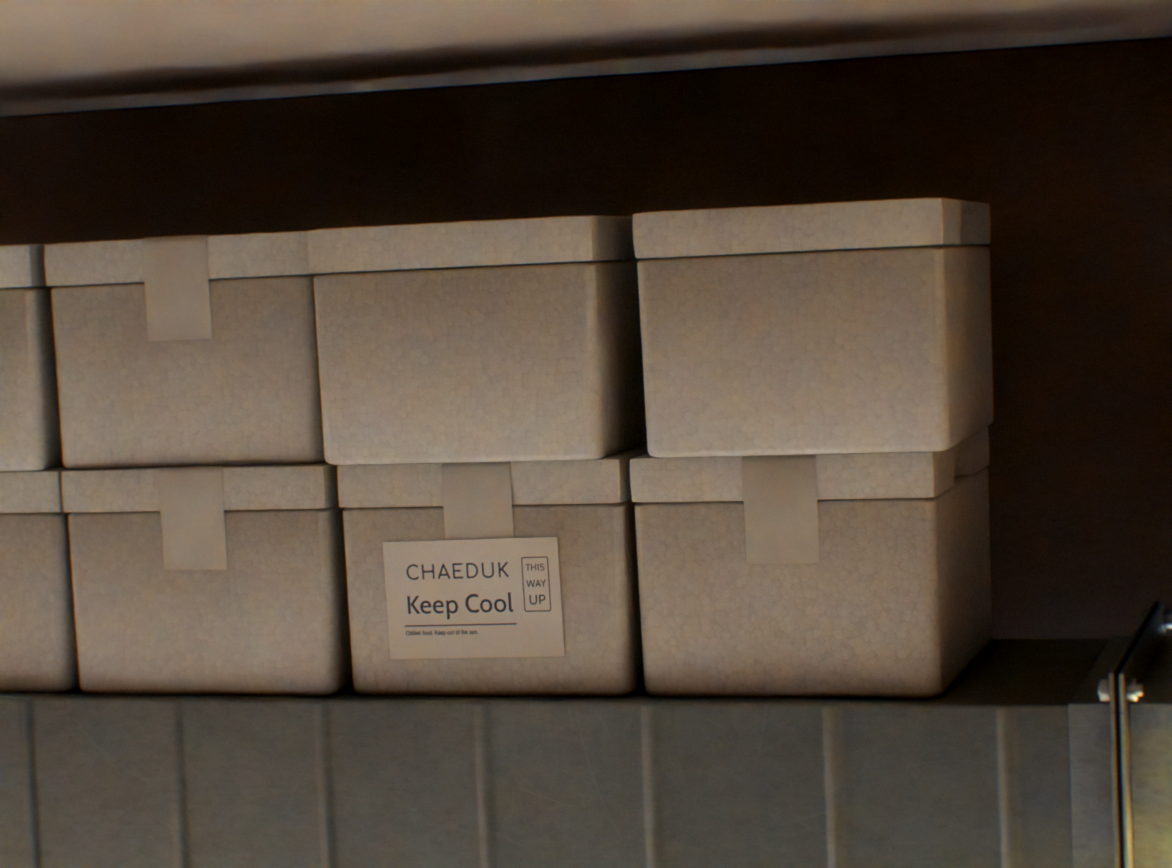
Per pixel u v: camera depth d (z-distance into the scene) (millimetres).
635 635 1704
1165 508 1913
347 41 1639
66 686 1812
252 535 1752
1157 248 1901
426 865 1722
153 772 1778
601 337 1672
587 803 1684
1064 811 1591
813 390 1624
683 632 1673
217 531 1759
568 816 1689
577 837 1688
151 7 1393
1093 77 1905
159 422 1771
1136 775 1575
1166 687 1624
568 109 2028
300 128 2097
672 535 1669
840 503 1634
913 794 1619
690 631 1671
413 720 1717
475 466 1702
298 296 1733
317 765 1739
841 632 1641
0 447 1804
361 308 1707
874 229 1604
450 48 1722
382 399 1707
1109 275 1912
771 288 1626
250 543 1753
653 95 2007
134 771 1782
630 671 1691
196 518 1762
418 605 1721
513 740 1697
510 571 1700
